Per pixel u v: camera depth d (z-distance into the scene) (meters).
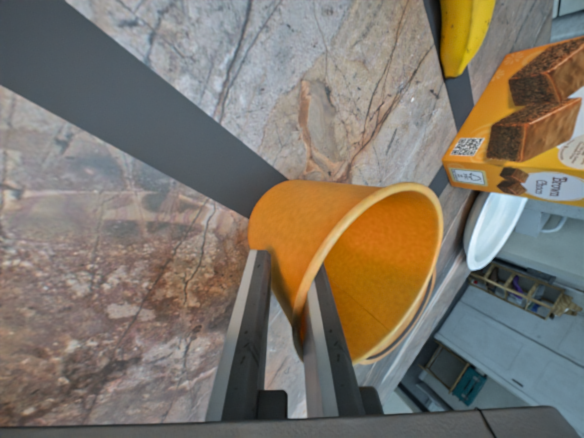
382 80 0.160
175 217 0.117
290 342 0.211
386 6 0.141
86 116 0.086
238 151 0.123
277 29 0.112
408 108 0.186
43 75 0.077
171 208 0.115
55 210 0.091
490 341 3.020
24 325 0.098
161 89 0.096
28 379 0.106
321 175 0.161
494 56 0.231
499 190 0.234
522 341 2.821
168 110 0.100
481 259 0.399
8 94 0.074
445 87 0.203
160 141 0.102
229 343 0.051
